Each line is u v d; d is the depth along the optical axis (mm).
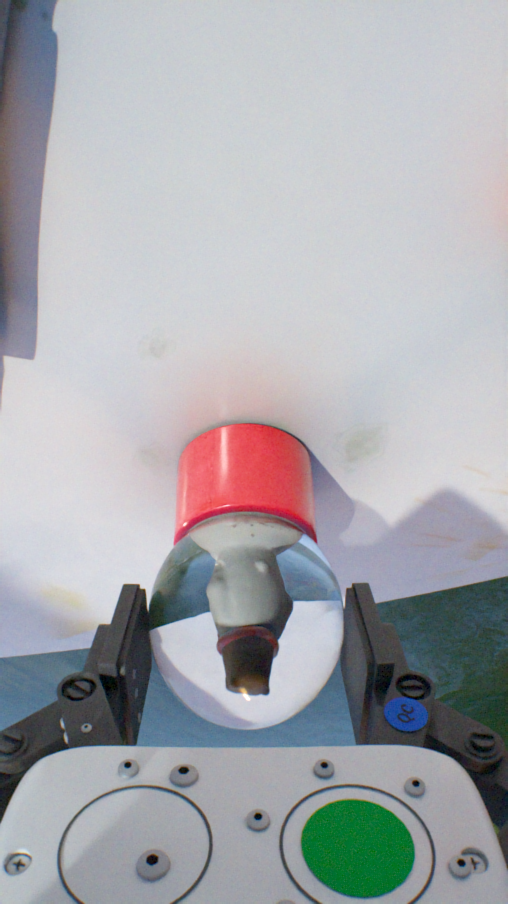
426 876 85
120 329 173
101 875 87
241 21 108
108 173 135
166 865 87
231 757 114
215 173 136
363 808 99
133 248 152
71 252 152
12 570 290
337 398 196
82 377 188
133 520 253
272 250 153
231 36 111
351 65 115
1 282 158
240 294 164
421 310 167
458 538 266
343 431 209
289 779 107
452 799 101
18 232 146
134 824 97
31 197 139
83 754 114
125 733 156
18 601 318
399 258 154
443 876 85
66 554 276
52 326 171
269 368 185
